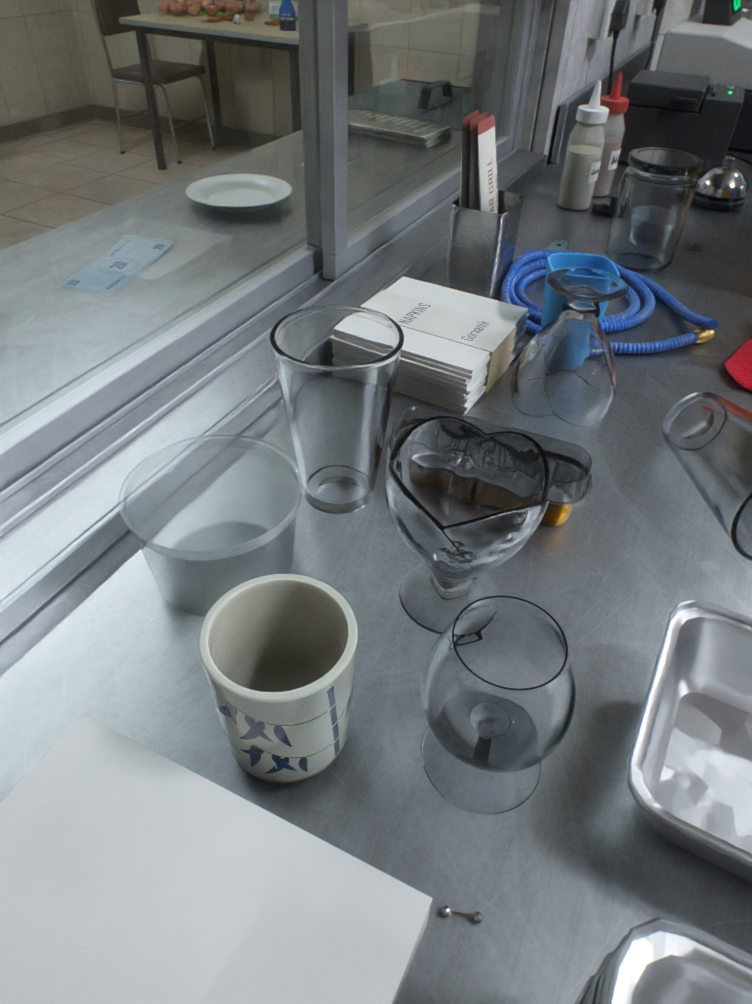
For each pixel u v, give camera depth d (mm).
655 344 728
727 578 491
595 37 1248
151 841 323
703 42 1303
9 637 444
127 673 417
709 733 397
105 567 481
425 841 348
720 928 322
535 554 503
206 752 380
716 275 900
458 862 340
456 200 780
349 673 322
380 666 426
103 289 762
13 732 386
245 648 369
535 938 316
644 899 330
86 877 310
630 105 1219
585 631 451
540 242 970
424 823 354
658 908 327
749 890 335
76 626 442
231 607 344
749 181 1220
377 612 458
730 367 704
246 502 537
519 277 845
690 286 871
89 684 410
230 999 278
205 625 327
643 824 357
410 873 336
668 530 527
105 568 481
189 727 391
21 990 278
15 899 303
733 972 215
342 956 290
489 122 737
